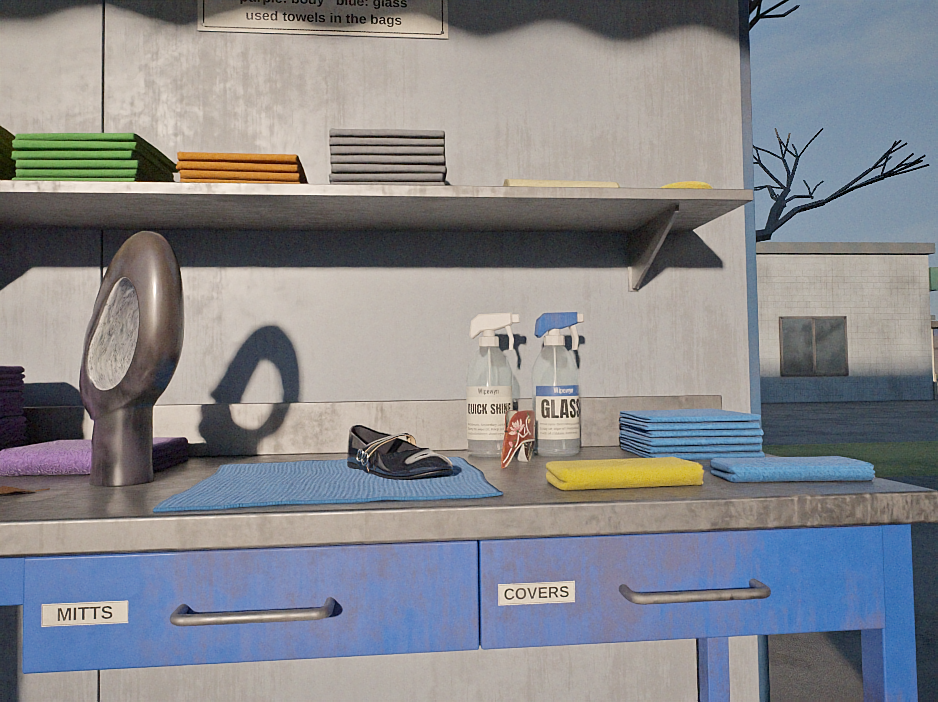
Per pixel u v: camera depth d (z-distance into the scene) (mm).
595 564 824
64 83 1370
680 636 830
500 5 1462
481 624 809
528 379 1435
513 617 812
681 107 1491
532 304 1442
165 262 978
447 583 806
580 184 1309
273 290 1392
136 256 976
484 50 1455
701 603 834
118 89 1380
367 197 1146
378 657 1382
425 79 1440
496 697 1401
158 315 963
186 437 1331
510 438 1128
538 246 1448
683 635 830
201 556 781
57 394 1345
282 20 1412
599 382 1449
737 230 1492
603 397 1413
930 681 2351
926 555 3931
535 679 1410
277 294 1393
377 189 1140
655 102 1486
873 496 847
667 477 899
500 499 836
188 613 777
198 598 779
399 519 791
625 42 1485
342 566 796
